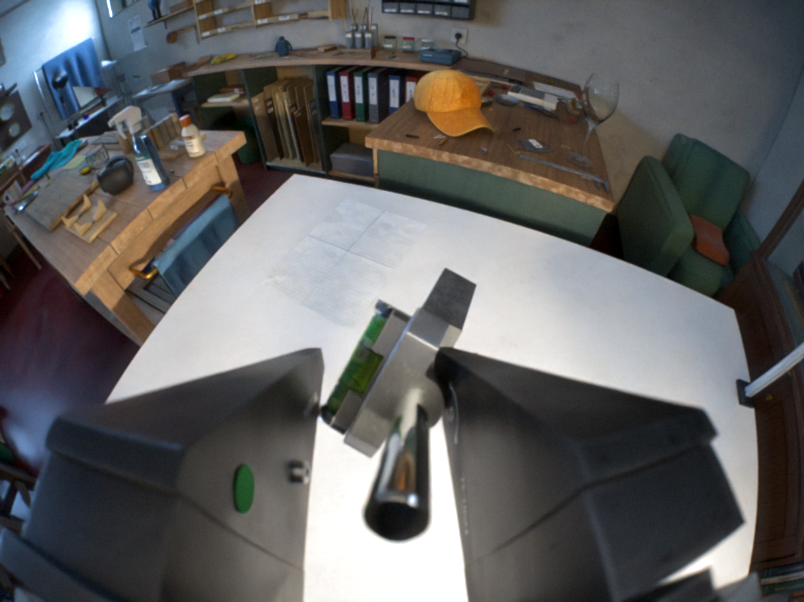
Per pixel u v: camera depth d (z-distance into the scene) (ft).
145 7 4.749
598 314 1.829
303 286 1.932
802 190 1.557
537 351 1.681
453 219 2.319
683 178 3.783
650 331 1.748
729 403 1.389
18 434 2.878
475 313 1.829
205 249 2.496
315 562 1.062
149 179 2.012
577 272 2.036
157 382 1.514
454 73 2.337
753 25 1.565
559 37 3.740
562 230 2.454
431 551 1.107
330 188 2.550
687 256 3.623
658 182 3.854
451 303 0.574
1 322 4.276
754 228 3.500
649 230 3.904
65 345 4.117
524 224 2.572
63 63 4.530
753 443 1.185
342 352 1.675
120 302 2.105
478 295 1.906
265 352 1.662
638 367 1.600
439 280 0.621
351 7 4.440
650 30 2.880
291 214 2.351
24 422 3.053
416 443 0.188
